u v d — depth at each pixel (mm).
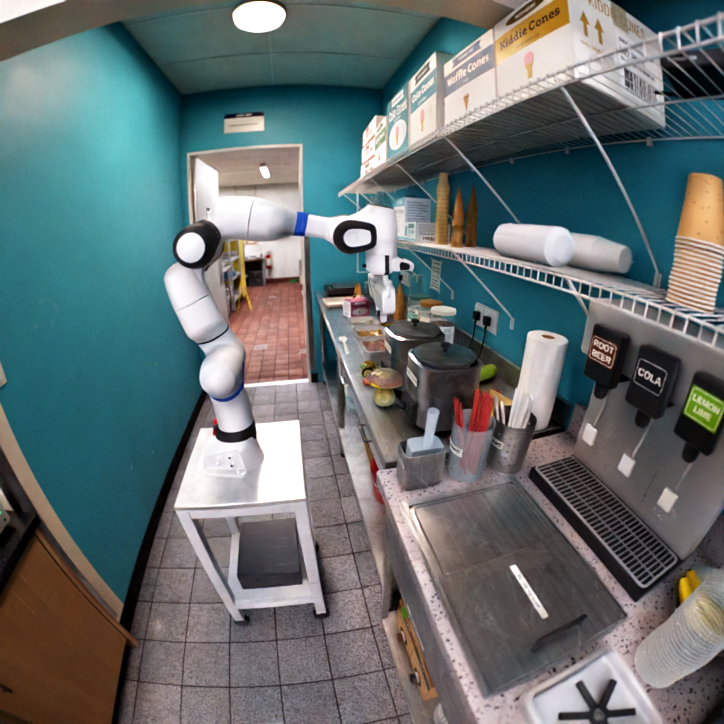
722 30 227
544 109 540
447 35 1221
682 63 217
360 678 948
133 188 1481
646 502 529
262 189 7977
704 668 236
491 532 610
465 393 894
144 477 1532
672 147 459
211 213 705
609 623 372
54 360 890
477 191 1321
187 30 1129
